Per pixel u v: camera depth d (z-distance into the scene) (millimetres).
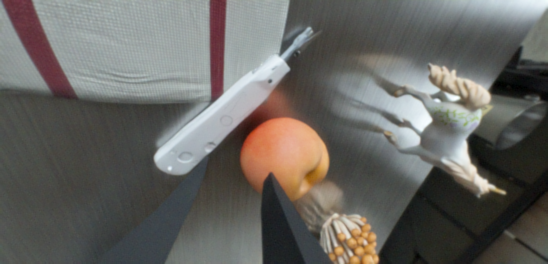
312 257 81
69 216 191
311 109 225
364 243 313
